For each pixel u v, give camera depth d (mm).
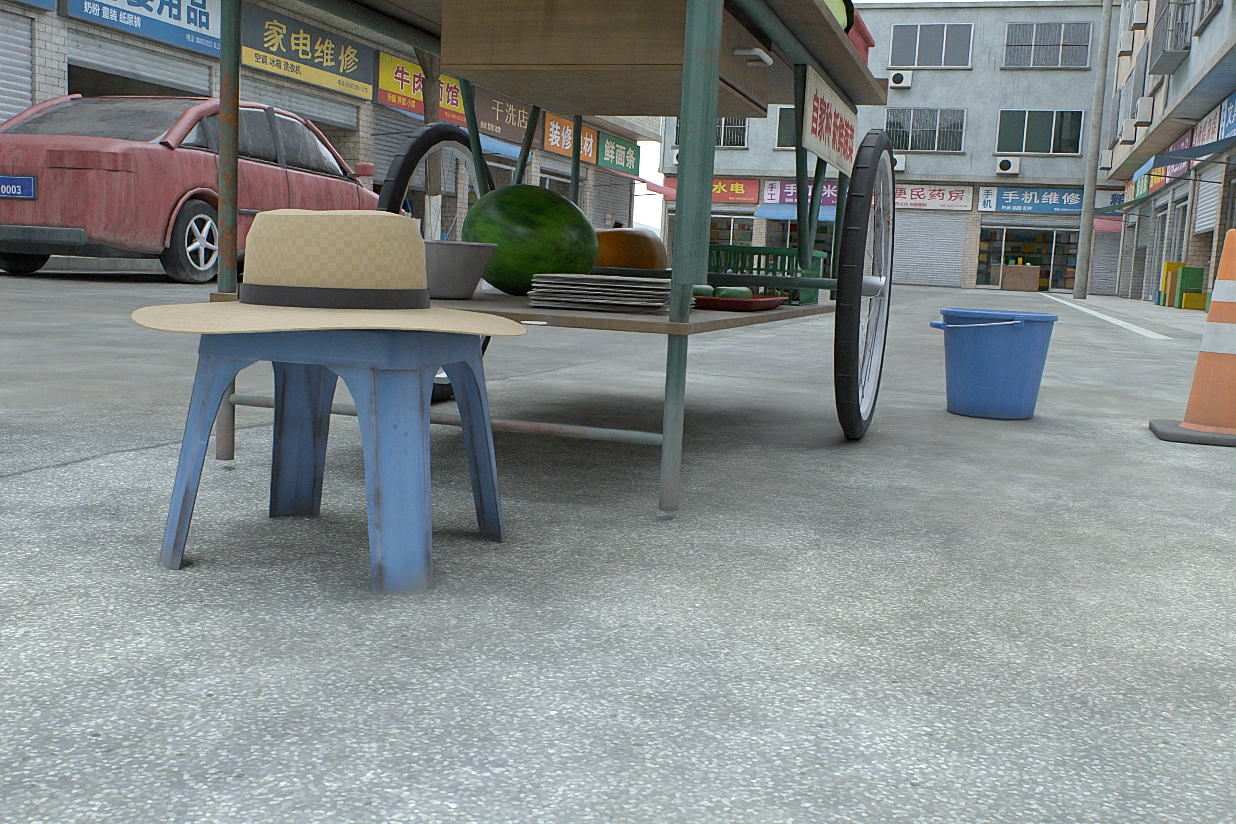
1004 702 945
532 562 1304
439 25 2155
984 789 781
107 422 2129
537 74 1696
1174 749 866
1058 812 753
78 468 1697
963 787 783
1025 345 2832
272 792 725
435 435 2173
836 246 2852
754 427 2507
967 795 771
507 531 1444
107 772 741
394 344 1164
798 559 1379
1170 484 2046
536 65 1659
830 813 735
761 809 736
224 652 968
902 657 1043
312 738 808
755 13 1768
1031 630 1144
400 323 1137
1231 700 976
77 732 798
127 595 1108
